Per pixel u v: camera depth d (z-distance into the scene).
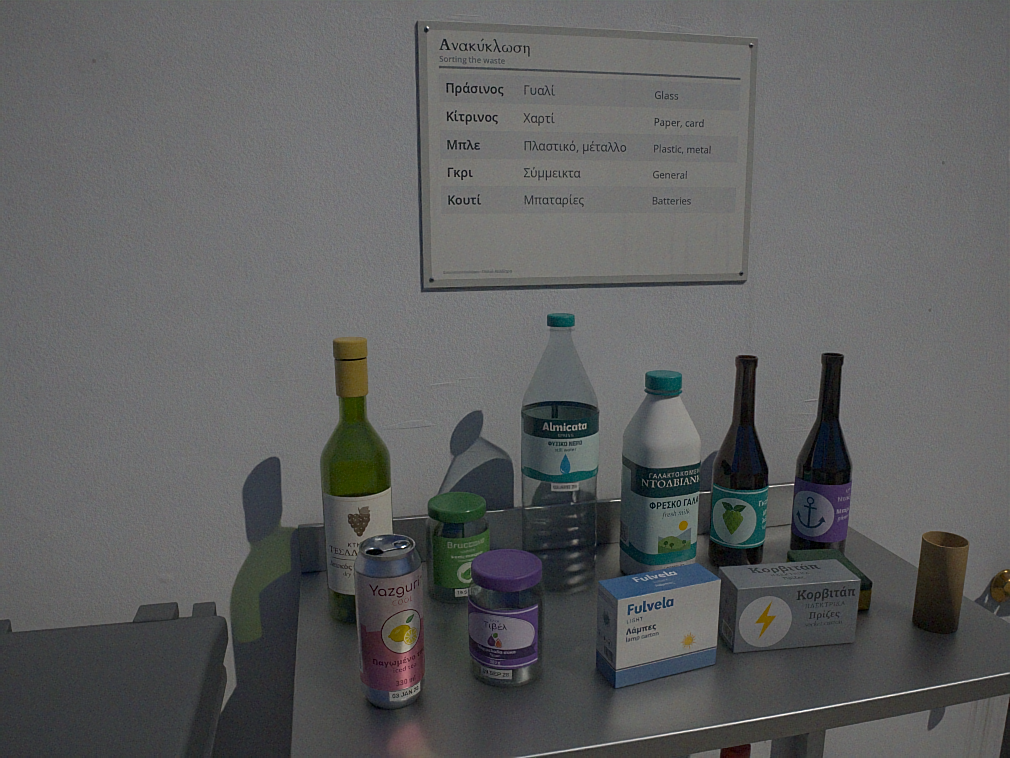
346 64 0.873
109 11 0.811
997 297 1.123
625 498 0.934
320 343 0.926
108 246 0.855
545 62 0.916
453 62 0.893
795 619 0.780
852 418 1.107
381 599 0.665
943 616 0.803
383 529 0.832
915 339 1.106
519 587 0.709
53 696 0.631
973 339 1.128
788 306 1.051
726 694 0.712
